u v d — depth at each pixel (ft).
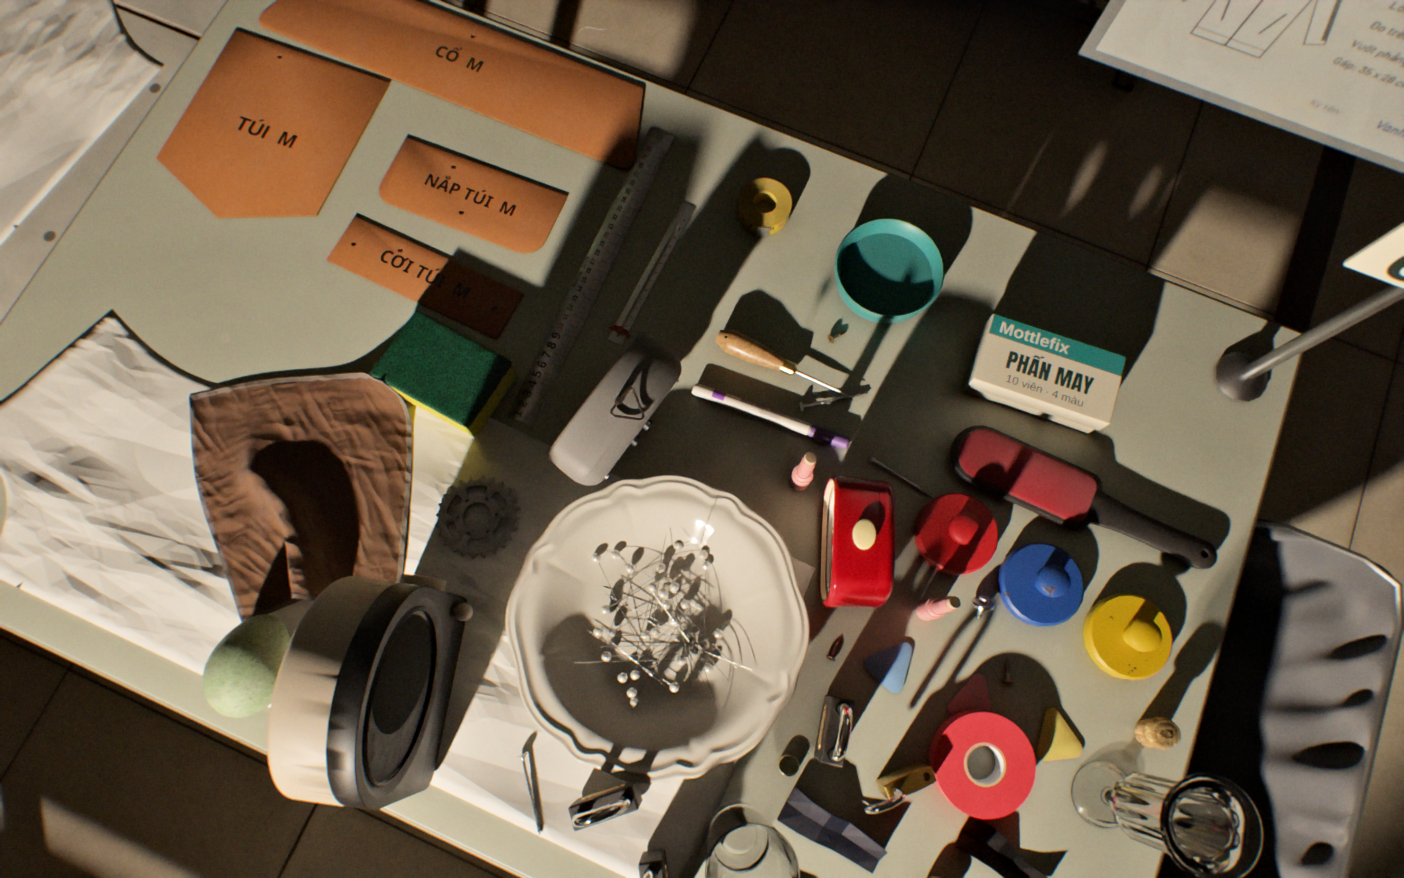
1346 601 2.742
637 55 5.846
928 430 2.464
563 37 5.873
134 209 2.603
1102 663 2.267
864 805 2.037
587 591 2.290
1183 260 5.518
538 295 2.552
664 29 5.902
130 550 2.338
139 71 2.905
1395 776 4.744
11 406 2.434
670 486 2.283
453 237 2.595
